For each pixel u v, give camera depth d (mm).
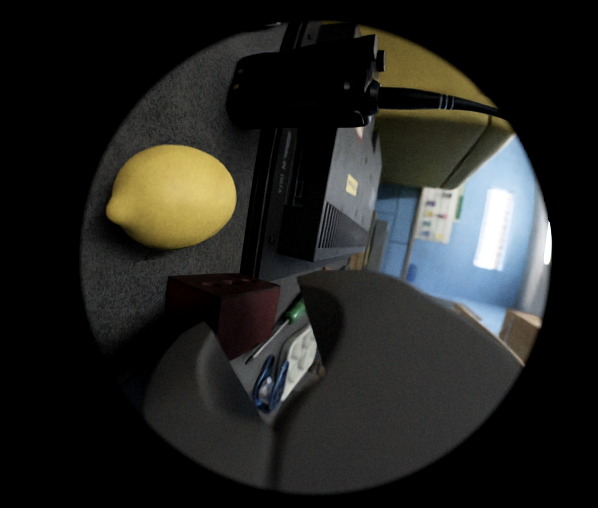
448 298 2568
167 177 78
